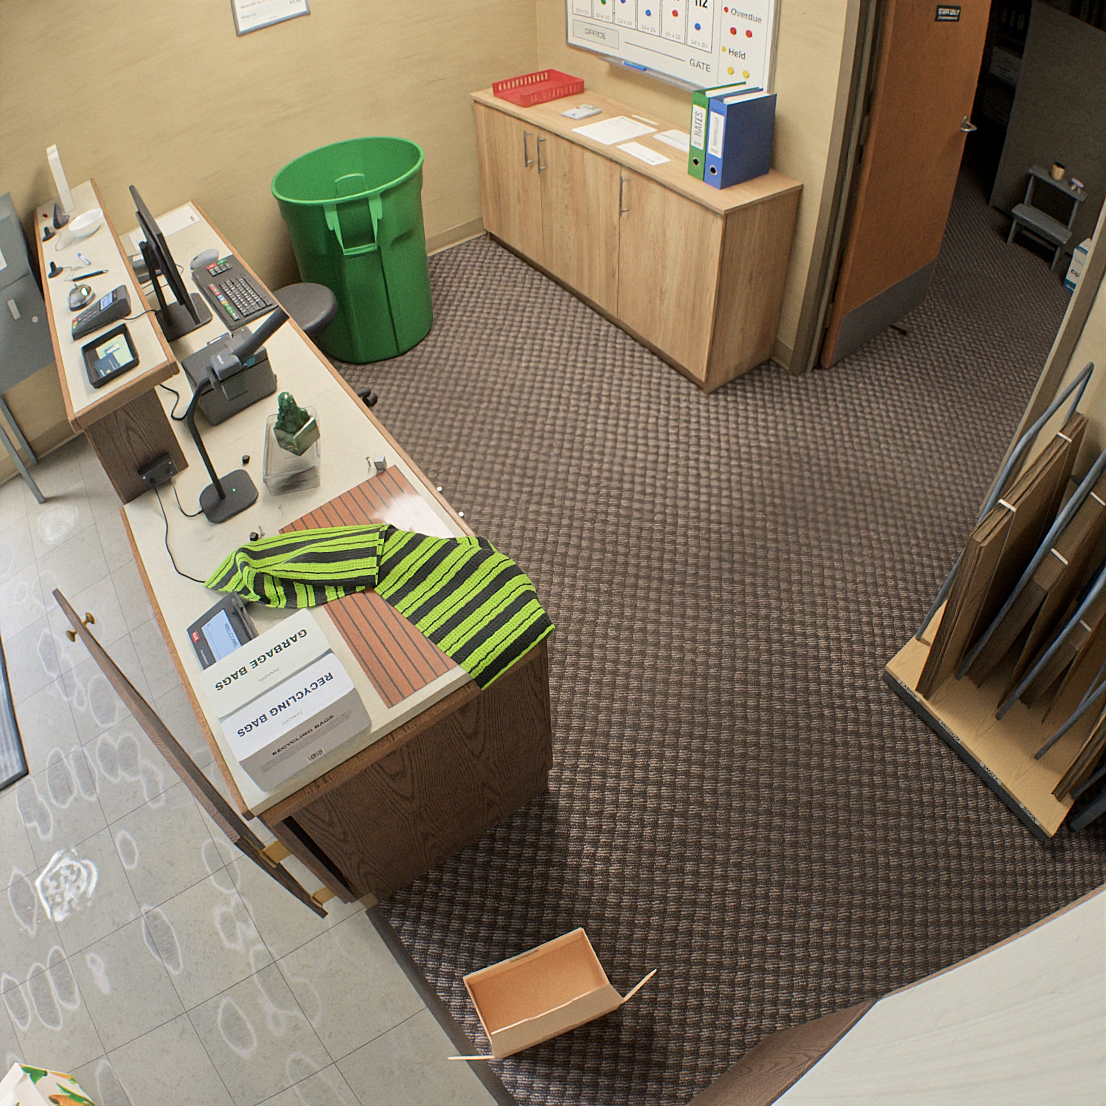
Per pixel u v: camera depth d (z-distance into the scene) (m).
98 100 2.170
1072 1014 0.346
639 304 2.961
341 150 2.899
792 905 1.735
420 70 2.960
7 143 2.019
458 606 1.423
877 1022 0.821
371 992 1.639
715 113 2.204
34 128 2.061
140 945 1.677
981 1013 0.513
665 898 1.776
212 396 1.719
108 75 2.131
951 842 1.785
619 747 2.048
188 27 2.209
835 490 2.598
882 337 3.170
